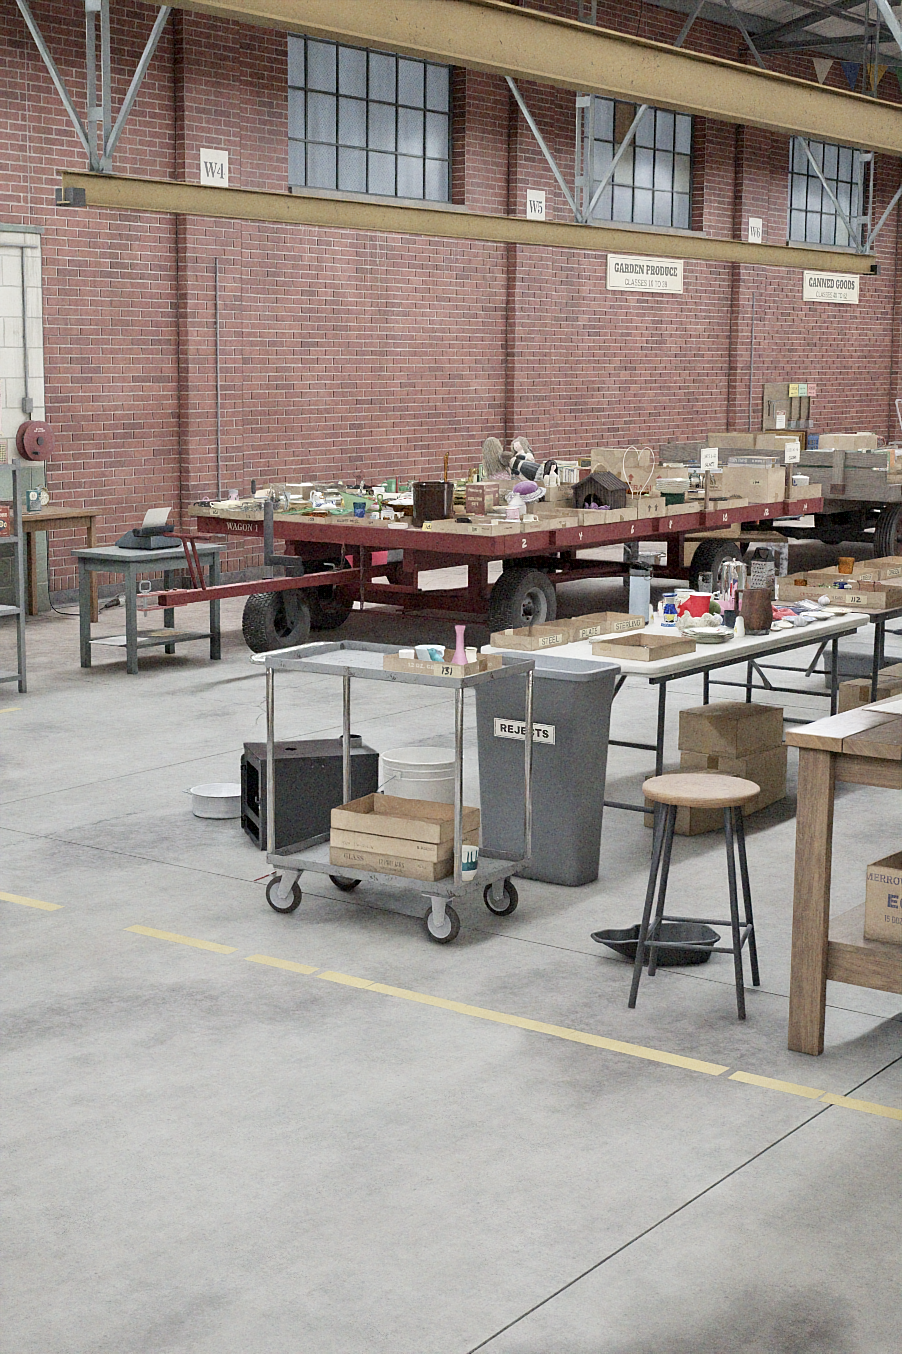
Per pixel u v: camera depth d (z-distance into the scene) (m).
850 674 8.691
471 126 17.530
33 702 10.330
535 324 18.486
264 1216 4.212
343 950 6.090
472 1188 4.362
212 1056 5.166
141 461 14.668
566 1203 4.288
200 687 10.831
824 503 16.253
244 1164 4.481
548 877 6.874
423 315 17.251
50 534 14.016
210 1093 4.908
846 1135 4.675
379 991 5.700
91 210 14.018
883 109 6.641
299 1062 5.127
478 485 11.962
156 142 14.454
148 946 6.115
